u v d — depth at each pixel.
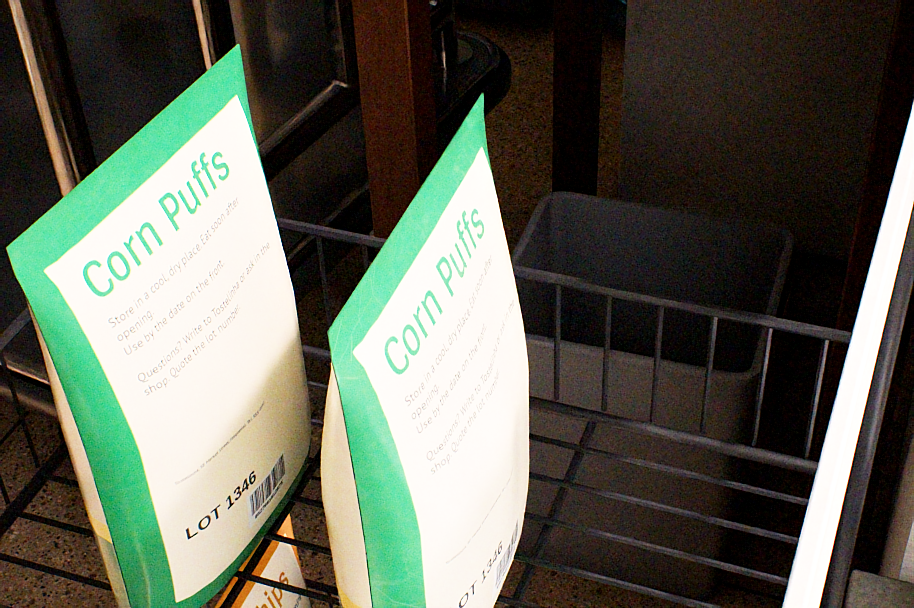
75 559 1.376
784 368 1.551
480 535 0.488
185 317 0.485
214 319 0.497
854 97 1.525
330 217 1.298
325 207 1.310
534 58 2.075
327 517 0.470
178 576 0.532
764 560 1.349
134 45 1.550
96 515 0.512
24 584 1.354
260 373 0.527
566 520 1.295
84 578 0.567
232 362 0.508
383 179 1.064
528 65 2.060
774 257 1.269
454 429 0.451
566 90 1.511
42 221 0.433
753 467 1.441
